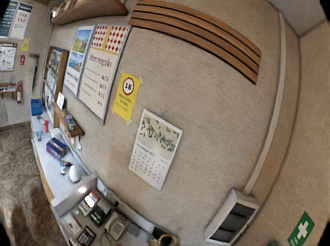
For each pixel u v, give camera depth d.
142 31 0.716
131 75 0.764
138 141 0.774
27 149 0.896
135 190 0.847
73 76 0.958
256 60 0.517
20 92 0.757
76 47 0.927
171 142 0.715
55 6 0.919
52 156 0.772
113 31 0.771
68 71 0.993
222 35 0.568
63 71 0.995
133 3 0.712
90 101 0.889
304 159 0.252
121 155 0.846
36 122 0.933
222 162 0.658
